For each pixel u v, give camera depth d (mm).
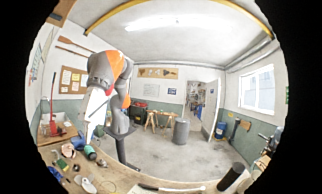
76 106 1218
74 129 498
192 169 925
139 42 2005
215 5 440
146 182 252
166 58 3010
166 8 817
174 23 1168
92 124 151
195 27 1136
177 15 942
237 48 1128
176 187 213
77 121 1205
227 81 2287
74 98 1166
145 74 3410
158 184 243
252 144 525
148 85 3356
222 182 112
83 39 1070
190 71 2893
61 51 614
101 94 190
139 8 828
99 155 365
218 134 1894
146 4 745
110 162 345
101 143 1365
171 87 3095
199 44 1683
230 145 1325
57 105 695
